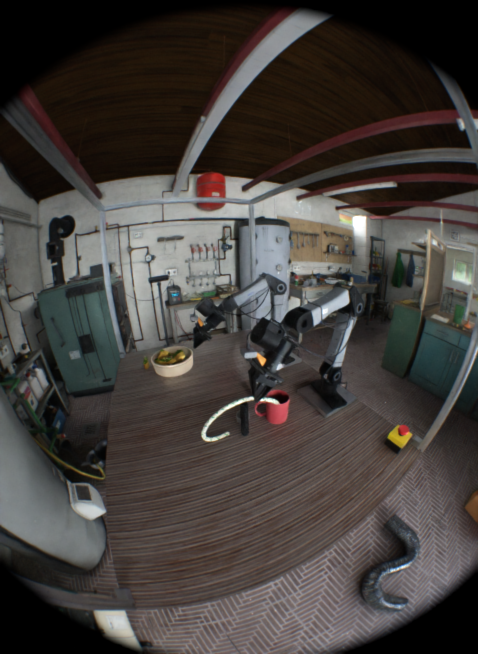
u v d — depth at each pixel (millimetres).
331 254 3585
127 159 1504
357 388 1990
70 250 1872
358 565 462
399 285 3983
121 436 595
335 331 695
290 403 778
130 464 493
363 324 3866
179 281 2686
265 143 1709
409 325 1864
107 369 1896
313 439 598
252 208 1206
